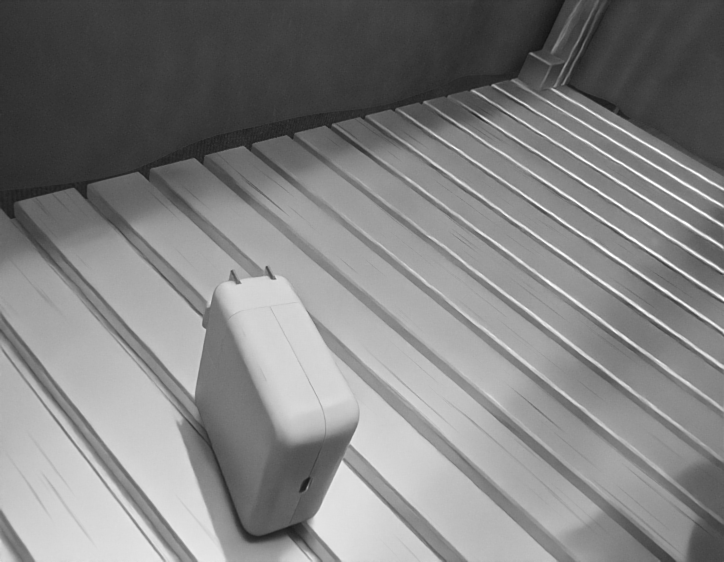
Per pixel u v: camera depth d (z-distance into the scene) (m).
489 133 0.675
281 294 0.276
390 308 0.421
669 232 0.621
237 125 0.531
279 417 0.232
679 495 0.378
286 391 0.238
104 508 0.273
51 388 0.315
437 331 0.418
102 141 0.420
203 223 0.439
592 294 0.502
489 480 0.342
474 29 0.722
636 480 0.370
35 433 0.289
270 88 0.532
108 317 0.359
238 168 0.493
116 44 0.384
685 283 0.556
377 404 0.358
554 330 0.454
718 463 0.406
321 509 0.301
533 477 0.350
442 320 0.427
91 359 0.326
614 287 0.519
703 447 0.409
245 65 0.496
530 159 0.656
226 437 0.281
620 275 0.535
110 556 0.259
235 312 0.262
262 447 0.245
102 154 0.426
